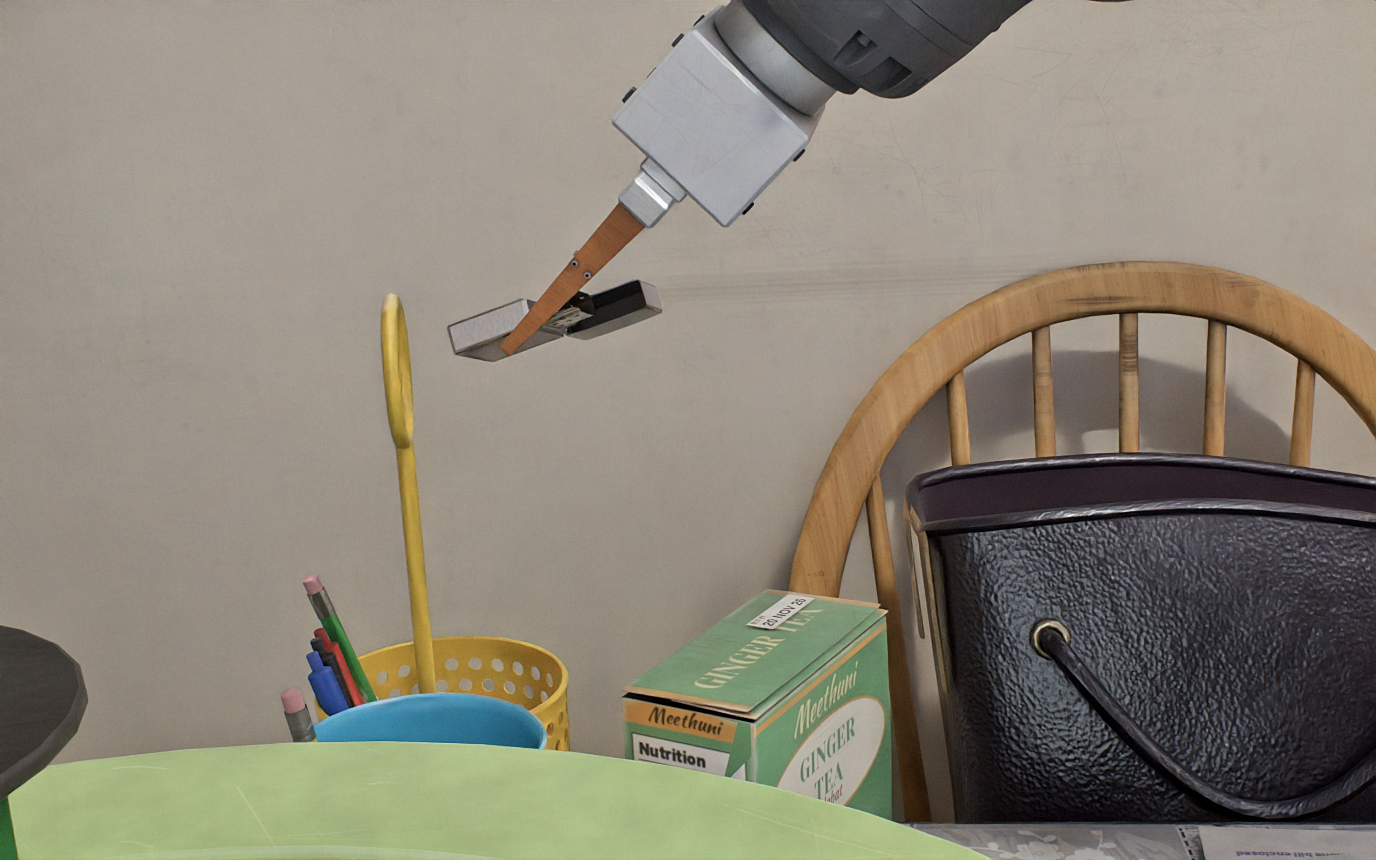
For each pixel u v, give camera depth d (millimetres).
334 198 1192
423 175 1187
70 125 1183
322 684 679
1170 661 936
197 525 1258
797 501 1243
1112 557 943
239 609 1275
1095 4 1147
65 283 1212
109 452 1245
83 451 1245
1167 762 915
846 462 1137
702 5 1152
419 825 311
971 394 1219
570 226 1194
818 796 726
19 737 150
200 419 1237
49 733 150
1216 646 936
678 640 1274
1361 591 941
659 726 691
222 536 1260
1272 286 1113
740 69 641
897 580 1258
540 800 316
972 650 949
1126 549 944
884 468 1235
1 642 171
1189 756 932
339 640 710
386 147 1182
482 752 334
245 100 1176
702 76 639
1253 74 1156
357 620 1276
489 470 1242
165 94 1176
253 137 1182
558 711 688
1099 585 942
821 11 614
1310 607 939
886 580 1150
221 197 1194
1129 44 1153
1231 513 945
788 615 763
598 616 1270
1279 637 937
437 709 634
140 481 1250
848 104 1168
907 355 1131
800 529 1249
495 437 1236
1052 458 1056
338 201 1193
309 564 1265
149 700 1296
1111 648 937
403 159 1184
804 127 649
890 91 642
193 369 1227
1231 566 942
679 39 644
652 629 1272
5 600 1277
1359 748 934
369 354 1221
